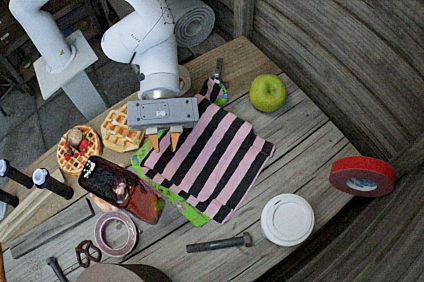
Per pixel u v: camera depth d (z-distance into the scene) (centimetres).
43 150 151.9
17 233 48.7
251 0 69.8
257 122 64.9
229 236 52.4
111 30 40.0
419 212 27.2
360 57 51.2
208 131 60.8
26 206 50.7
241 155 59.6
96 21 171.5
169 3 79.0
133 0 33.1
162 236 52.1
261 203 55.7
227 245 49.5
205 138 60.0
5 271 42.7
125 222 50.7
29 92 169.6
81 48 73.5
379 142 59.6
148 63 44.9
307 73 71.9
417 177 40.6
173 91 46.7
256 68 72.8
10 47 129.8
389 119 52.1
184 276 48.1
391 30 40.1
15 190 54.4
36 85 179.6
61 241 49.5
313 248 63.7
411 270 16.3
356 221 53.7
